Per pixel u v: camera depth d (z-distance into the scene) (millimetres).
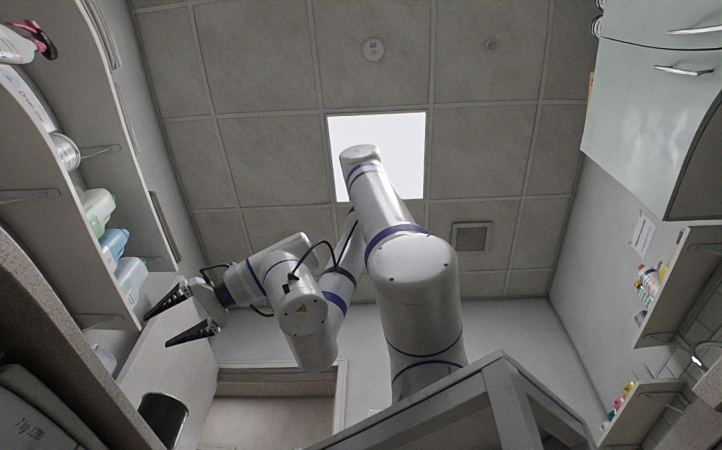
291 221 2478
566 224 2494
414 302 611
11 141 1006
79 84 1277
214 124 2121
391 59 1946
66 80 1269
